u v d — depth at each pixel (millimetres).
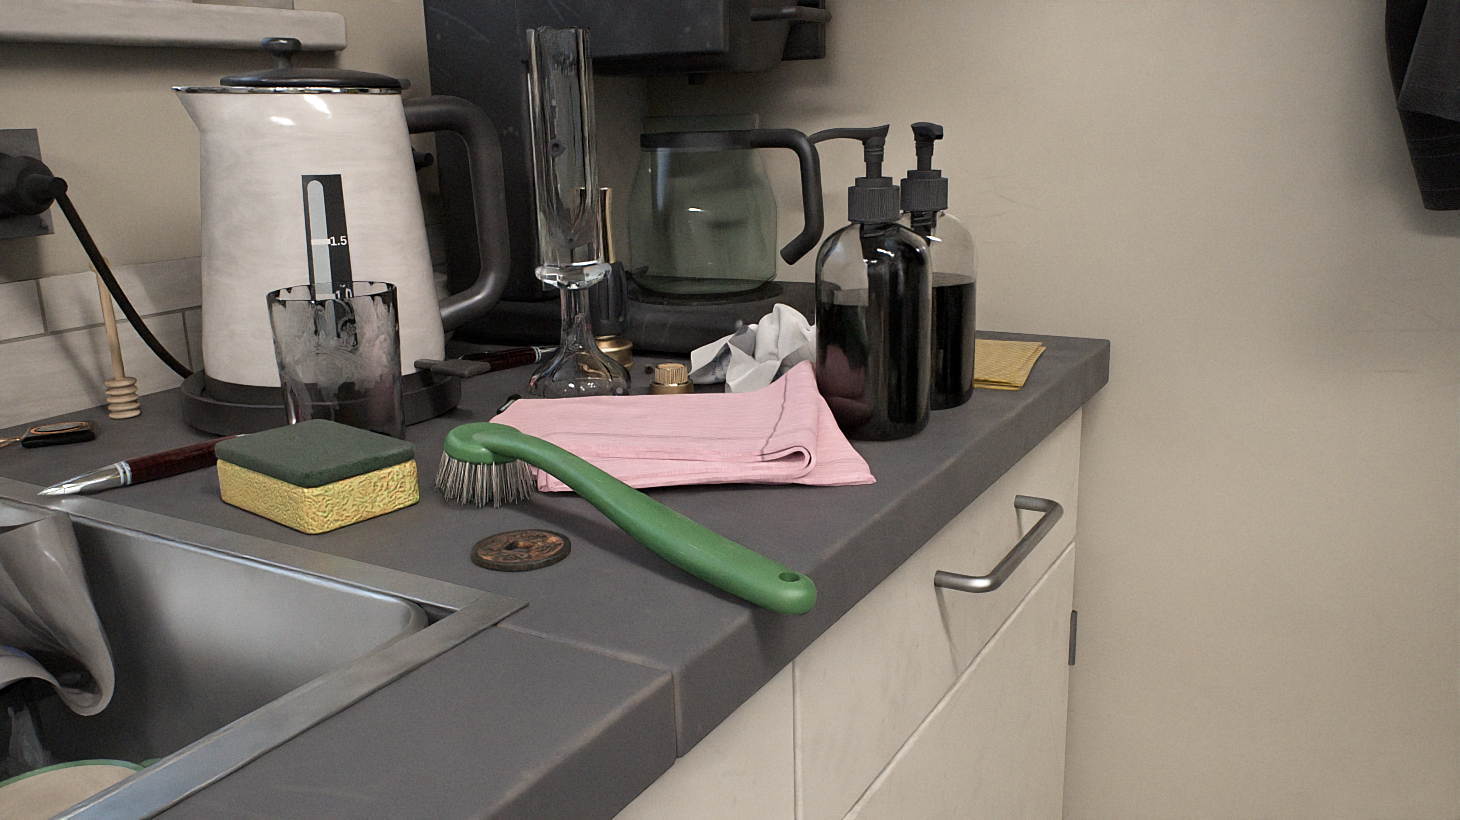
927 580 704
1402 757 952
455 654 439
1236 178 916
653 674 419
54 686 558
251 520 593
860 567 561
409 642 446
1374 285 885
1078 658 1075
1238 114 905
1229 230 927
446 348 1016
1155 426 991
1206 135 920
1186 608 1013
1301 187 895
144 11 832
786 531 556
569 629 457
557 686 412
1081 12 946
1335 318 903
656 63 917
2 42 781
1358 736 966
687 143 936
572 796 375
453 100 808
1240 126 906
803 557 523
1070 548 1014
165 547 560
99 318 839
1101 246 980
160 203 890
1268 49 885
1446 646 917
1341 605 949
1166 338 970
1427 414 887
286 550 545
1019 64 980
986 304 1042
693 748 480
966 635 782
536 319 988
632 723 401
